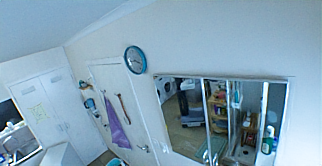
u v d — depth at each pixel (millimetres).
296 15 387
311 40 384
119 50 1119
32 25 634
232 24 533
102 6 739
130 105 1381
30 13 479
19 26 569
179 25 690
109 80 1472
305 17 373
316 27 363
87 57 1632
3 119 2052
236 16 512
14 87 1701
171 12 688
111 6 794
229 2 507
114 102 1621
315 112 443
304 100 457
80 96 2483
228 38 565
